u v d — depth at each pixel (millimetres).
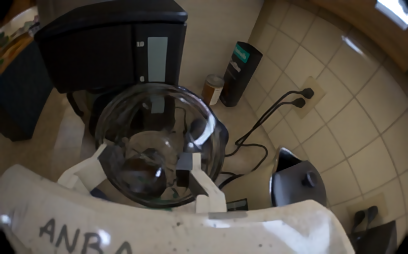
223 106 549
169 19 164
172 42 195
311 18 255
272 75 450
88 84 194
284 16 335
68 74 160
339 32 198
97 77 192
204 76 599
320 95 293
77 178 54
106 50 164
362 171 190
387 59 107
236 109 557
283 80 409
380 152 149
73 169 58
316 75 296
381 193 128
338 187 249
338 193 246
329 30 221
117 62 188
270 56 439
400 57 58
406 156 81
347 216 205
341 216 222
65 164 944
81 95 453
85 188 60
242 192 215
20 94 681
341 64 222
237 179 286
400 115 100
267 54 450
